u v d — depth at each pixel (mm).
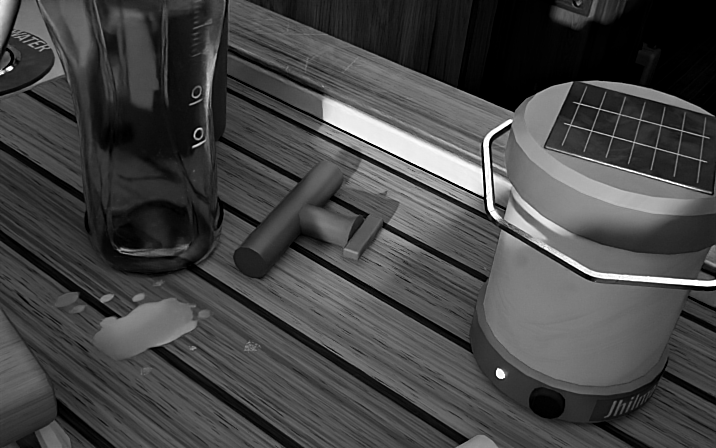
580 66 3243
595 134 296
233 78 584
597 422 340
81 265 392
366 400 342
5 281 378
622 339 313
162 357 350
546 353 326
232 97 539
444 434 332
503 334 341
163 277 391
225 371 347
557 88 327
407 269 414
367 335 373
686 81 4034
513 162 301
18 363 273
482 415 342
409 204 461
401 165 493
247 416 329
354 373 354
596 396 329
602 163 282
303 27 580
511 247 323
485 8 2369
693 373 375
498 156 464
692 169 283
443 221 451
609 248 287
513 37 3368
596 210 274
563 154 285
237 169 471
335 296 392
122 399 330
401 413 338
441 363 364
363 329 376
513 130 303
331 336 370
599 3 3078
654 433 344
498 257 339
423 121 488
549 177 281
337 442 323
